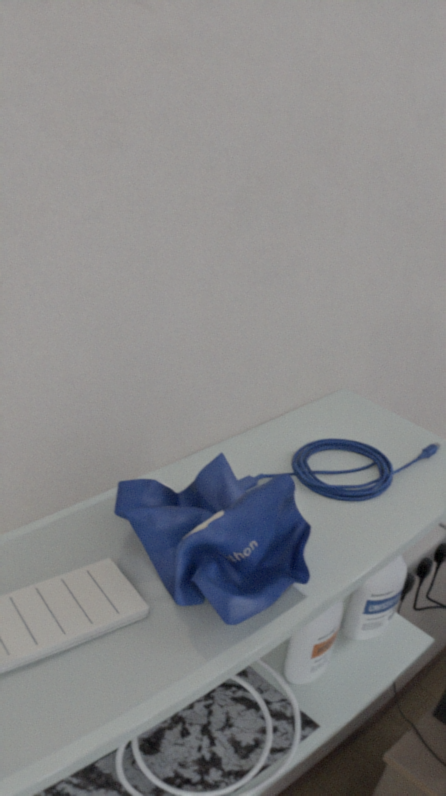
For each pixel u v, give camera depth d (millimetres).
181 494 694
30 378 596
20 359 580
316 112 701
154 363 693
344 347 924
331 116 719
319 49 663
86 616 534
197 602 572
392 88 772
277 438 830
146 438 730
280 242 748
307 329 849
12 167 499
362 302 911
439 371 1174
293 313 816
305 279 805
